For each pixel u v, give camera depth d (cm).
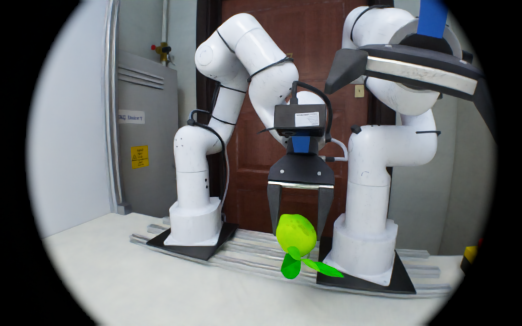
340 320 29.8
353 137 38.0
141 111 91.2
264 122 43.7
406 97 23.9
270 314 31.6
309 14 115.2
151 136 98.0
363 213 37.1
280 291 36.9
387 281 33.9
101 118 66.9
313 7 114.3
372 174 35.7
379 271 35.5
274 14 120.7
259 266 42.0
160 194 105.0
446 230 93.3
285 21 119.4
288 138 36.2
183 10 122.9
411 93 23.3
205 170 50.6
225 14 128.9
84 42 57.7
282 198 132.8
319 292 36.4
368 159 35.6
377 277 35.2
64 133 55.0
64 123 54.8
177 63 128.0
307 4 115.0
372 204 36.3
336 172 121.9
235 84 52.8
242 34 38.6
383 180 35.7
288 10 118.4
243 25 38.6
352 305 32.7
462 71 12.1
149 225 62.8
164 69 103.7
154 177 100.7
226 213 145.2
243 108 132.9
